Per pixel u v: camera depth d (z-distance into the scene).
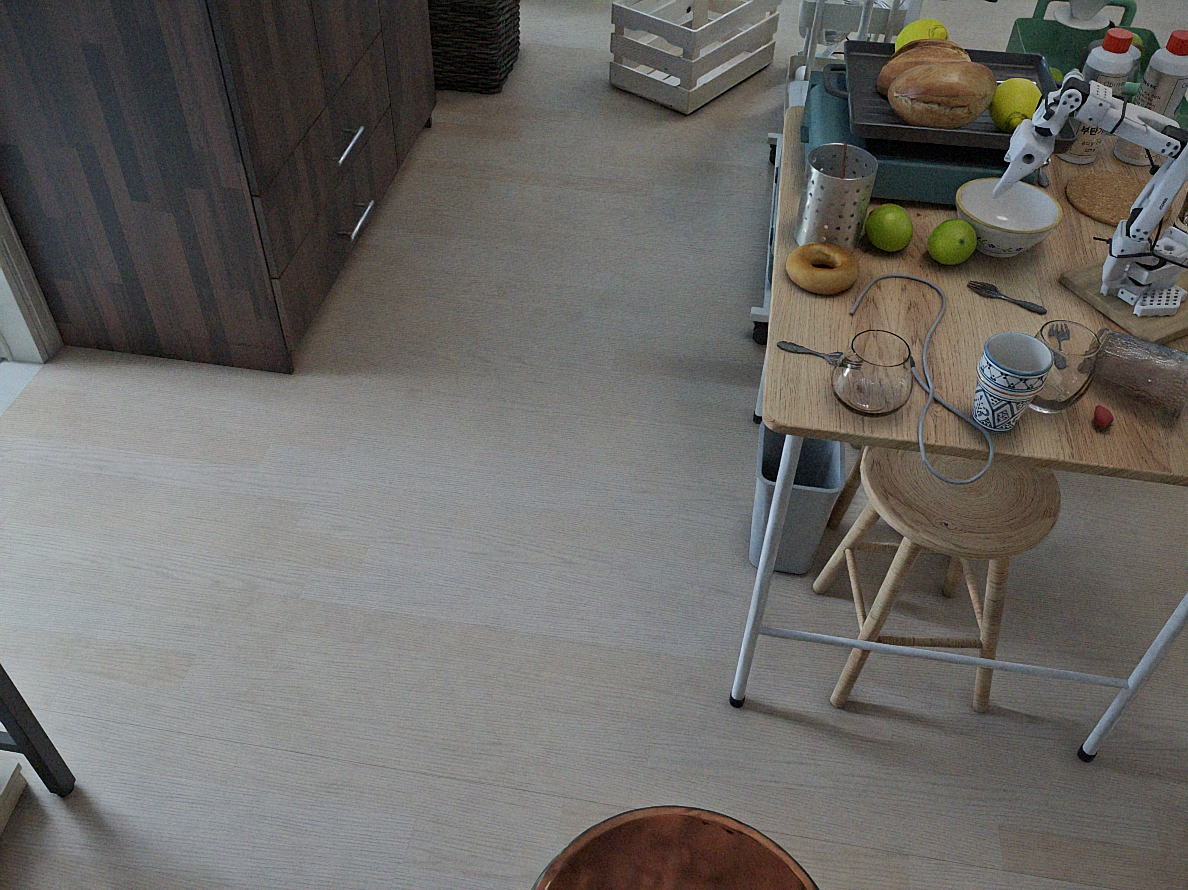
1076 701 1.872
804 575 2.059
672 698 1.857
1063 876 1.647
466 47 3.338
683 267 2.779
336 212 2.530
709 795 1.730
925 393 1.357
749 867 1.356
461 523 2.133
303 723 1.806
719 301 2.678
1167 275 1.452
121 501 2.154
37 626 1.933
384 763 1.757
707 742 1.798
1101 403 1.351
